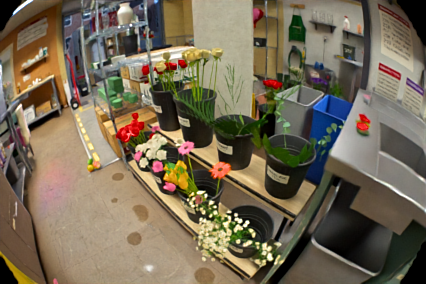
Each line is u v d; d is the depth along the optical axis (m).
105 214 1.241
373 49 0.515
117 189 1.470
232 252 0.838
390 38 0.396
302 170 0.740
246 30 1.082
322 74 2.487
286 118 1.392
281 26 3.018
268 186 0.882
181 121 1.176
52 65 2.867
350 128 0.345
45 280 0.590
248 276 0.739
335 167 0.273
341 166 0.263
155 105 1.352
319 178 1.368
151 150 1.050
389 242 0.318
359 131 0.326
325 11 2.197
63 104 3.373
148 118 1.704
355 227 0.648
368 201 0.313
